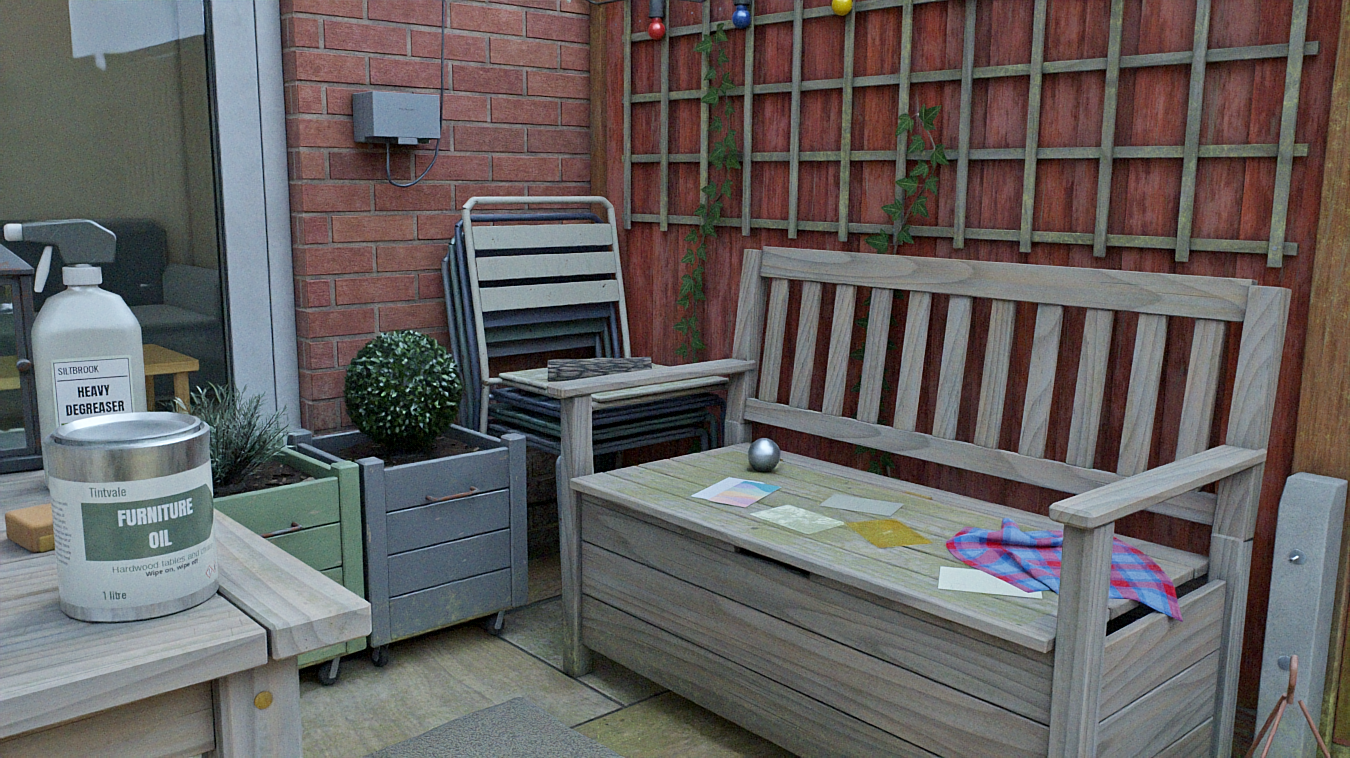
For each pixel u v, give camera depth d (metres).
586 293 2.981
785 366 2.724
